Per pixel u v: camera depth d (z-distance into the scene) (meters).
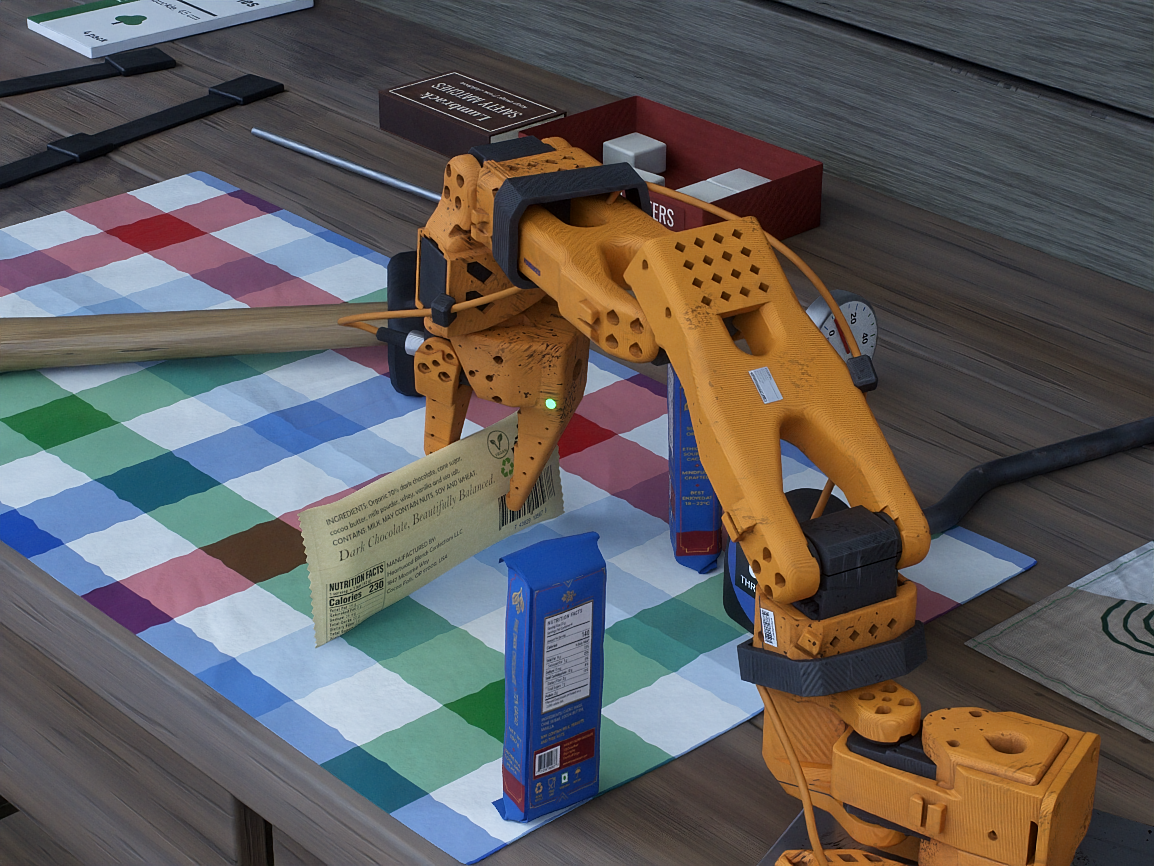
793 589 0.859
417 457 1.227
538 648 0.913
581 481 1.206
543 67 1.769
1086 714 1.030
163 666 1.058
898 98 1.528
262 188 1.544
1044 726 0.867
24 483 1.200
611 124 1.573
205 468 1.214
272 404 1.275
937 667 1.061
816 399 0.892
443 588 1.114
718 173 1.545
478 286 1.040
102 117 1.655
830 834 0.931
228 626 1.085
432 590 1.113
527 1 1.760
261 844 1.090
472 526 1.115
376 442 1.240
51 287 1.405
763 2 1.601
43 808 1.220
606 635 1.080
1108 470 1.219
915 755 0.868
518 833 0.952
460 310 1.028
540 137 1.534
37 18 1.813
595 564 0.915
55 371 1.310
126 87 1.708
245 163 1.581
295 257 1.447
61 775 1.193
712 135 1.538
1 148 1.605
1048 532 1.164
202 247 1.460
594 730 0.949
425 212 1.510
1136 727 1.017
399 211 1.511
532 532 1.160
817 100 1.579
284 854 1.049
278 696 1.036
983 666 1.062
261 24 1.834
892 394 1.292
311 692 1.039
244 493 1.192
